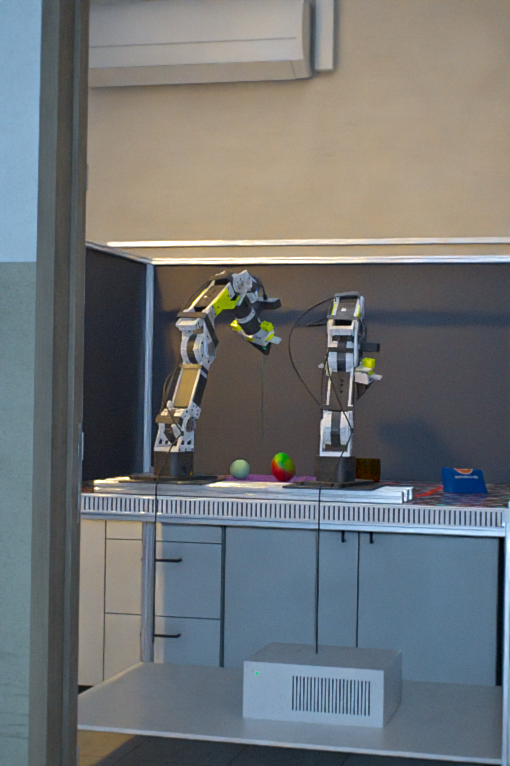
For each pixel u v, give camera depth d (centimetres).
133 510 362.0
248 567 475.5
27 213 246.3
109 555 487.2
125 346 447.6
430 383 443.1
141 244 427.6
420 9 520.9
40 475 245.2
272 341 402.3
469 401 439.9
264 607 474.0
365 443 448.3
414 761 429.3
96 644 488.1
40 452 245.3
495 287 438.1
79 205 253.1
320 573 469.6
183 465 370.6
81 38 252.6
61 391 249.2
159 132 544.5
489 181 514.4
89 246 411.1
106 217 549.4
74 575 253.5
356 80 526.4
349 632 467.1
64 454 251.1
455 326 441.2
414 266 444.7
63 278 249.3
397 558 463.5
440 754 348.8
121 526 486.3
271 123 534.0
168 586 482.1
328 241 412.6
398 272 446.0
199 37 518.7
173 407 377.9
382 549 464.7
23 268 246.3
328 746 355.8
